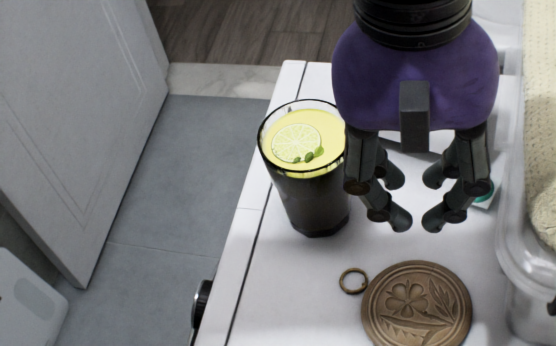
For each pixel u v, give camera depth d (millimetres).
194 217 1729
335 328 567
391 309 562
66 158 1494
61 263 1512
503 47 771
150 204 1781
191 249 1666
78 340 1545
